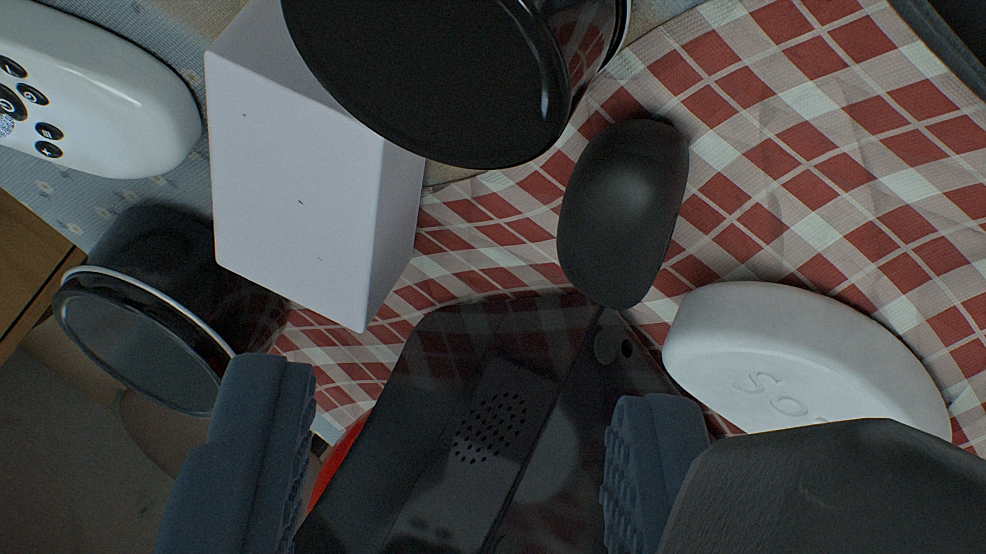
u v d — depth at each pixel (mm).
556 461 423
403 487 438
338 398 602
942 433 415
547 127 337
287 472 159
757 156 380
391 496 438
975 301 389
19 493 2185
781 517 54
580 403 434
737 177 390
